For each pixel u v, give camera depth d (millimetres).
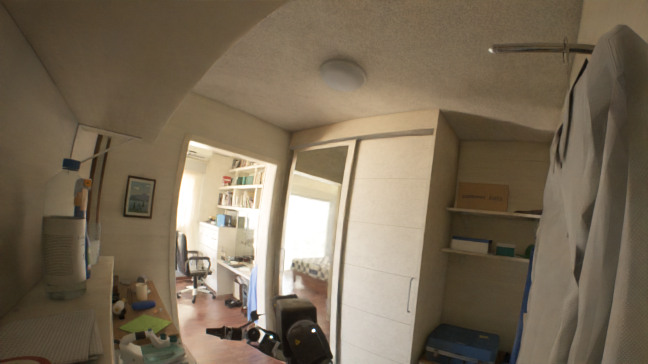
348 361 1877
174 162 1210
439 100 1527
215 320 2336
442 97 1483
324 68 1143
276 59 1051
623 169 102
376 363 1769
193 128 1301
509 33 828
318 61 1117
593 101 130
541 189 1939
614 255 98
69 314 95
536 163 1962
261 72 1158
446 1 701
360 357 1830
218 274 3138
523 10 680
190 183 3271
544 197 480
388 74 1261
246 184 3682
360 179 1904
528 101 1360
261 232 2196
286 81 1300
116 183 788
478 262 2114
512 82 1196
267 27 781
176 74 193
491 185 1830
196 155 3212
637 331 66
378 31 898
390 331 1733
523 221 1987
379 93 1489
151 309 766
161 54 143
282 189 2254
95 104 167
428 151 1691
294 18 759
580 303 128
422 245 1627
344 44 986
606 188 106
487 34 860
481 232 2119
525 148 2001
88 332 101
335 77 1184
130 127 311
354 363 1852
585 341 112
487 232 2099
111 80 137
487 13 736
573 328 155
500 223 2060
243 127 1738
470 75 1199
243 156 1818
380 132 1812
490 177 2111
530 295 492
